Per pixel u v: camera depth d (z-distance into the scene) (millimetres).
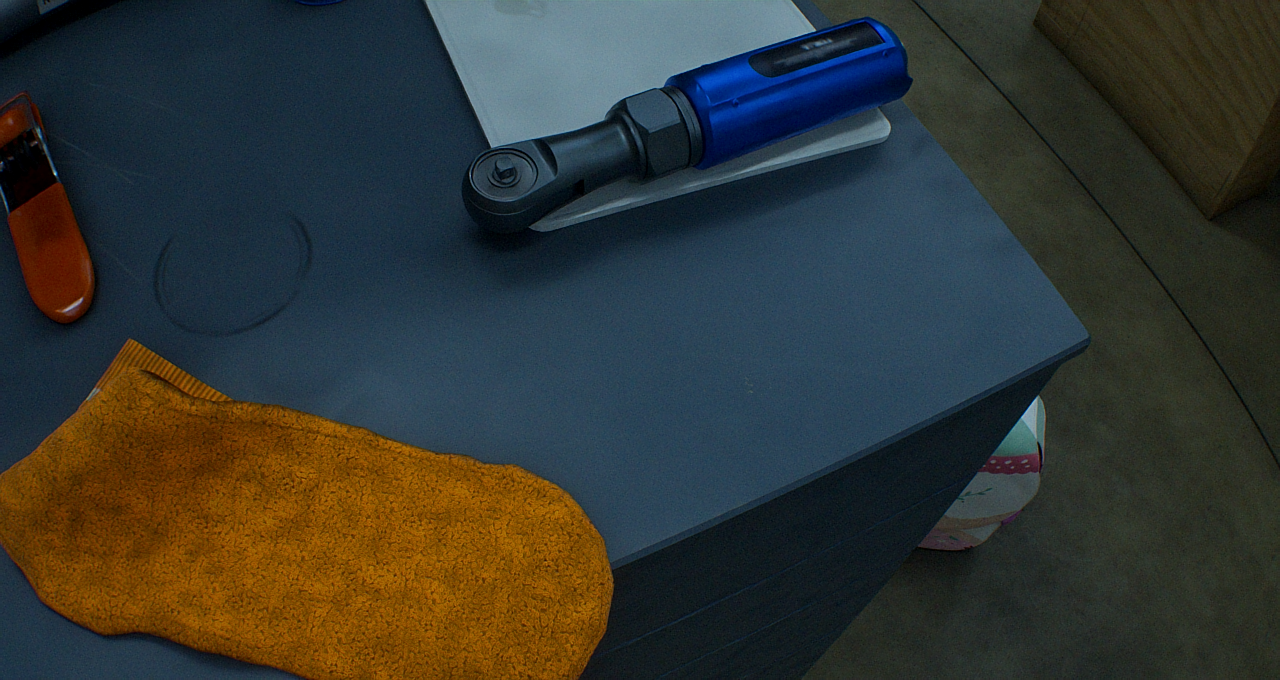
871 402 379
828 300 405
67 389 356
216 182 420
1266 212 1741
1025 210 1656
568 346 384
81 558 306
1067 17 1874
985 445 463
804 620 608
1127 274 1596
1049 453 1385
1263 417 1447
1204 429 1425
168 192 415
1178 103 1667
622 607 389
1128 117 1817
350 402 364
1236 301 1588
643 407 371
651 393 375
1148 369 1484
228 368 367
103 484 300
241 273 393
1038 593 1259
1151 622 1235
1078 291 1563
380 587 315
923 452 414
